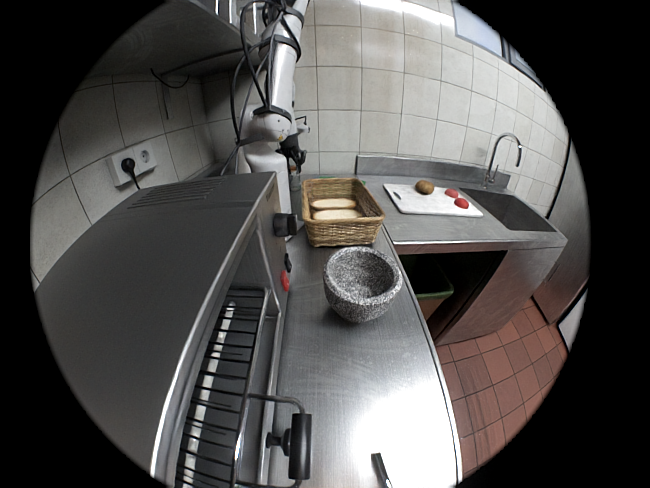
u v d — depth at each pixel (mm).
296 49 324
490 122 722
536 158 766
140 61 267
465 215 615
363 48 609
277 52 306
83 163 257
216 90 723
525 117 631
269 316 286
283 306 311
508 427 470
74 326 67
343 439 183
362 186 605
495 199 876
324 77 704
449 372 903
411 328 309
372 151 907
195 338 80
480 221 590
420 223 582
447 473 108
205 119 796
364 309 263
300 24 303
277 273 274
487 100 651
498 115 684
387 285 322
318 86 730
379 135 855
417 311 336
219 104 766
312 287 399
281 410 218
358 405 219
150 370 61
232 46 392
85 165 265
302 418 121
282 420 206
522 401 556
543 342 804
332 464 156
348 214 579
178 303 92
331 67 674
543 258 538
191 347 76
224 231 147
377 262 342
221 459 131
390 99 745
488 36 423
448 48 534
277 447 175
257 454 143
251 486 75
